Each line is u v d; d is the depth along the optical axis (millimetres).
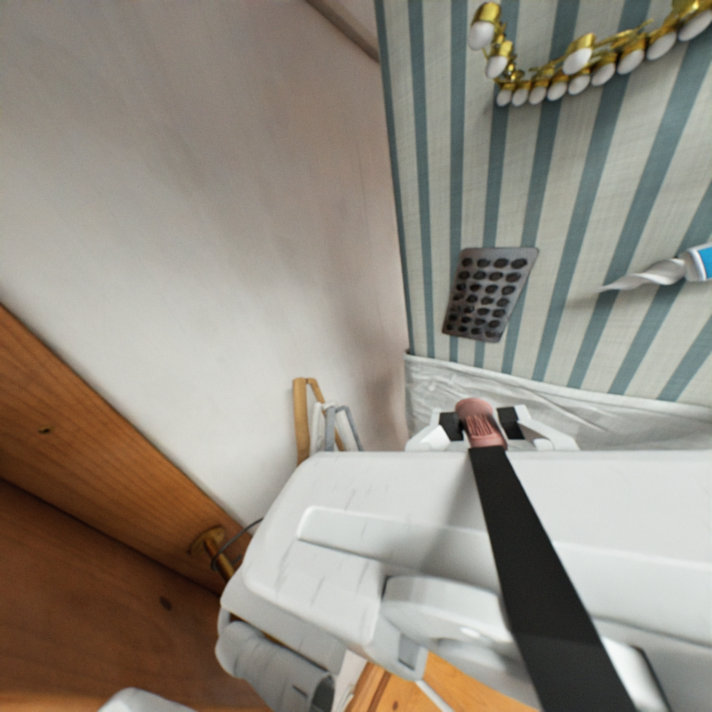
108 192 190
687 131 98
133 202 201
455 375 231
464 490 86
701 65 90
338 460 131
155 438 249
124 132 190
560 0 99
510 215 145
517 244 151
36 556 143
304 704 59
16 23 148
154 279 222
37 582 131
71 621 130
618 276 133
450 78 129
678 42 90
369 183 410
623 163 112
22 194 161
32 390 170
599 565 57
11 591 117
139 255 211
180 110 212
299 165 307
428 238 180
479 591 51
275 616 80
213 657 209
